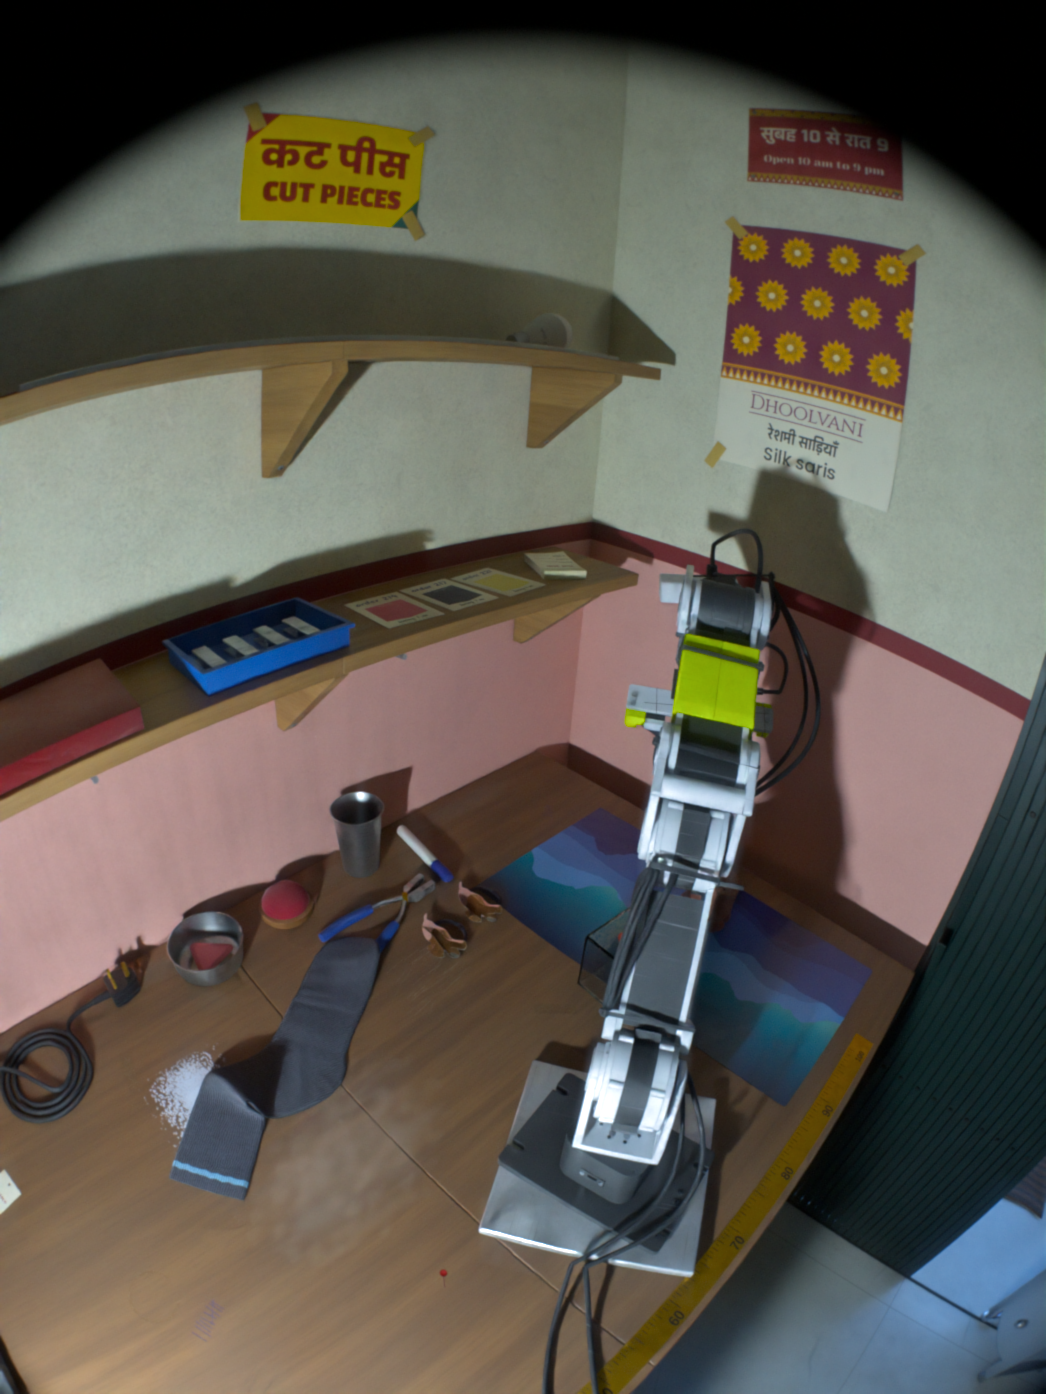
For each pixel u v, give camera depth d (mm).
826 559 848
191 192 402
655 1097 520
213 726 762
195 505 618
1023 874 806
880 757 901
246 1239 533
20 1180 513
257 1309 477
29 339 382
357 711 923
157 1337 428
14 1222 471
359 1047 734
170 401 535
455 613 771
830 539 831
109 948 760
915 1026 1043
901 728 861
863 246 578
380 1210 581
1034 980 830
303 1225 556
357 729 937
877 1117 1152
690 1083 569
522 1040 761
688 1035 548
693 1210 585
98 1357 390
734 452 872
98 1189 535
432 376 748
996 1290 1113
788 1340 1123
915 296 572
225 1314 466
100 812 685
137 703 524
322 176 483
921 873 910
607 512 1073
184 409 551
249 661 596
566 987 829
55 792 480
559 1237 561
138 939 792
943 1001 979
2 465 431
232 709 589
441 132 530
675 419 914
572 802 1139
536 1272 543
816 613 893
